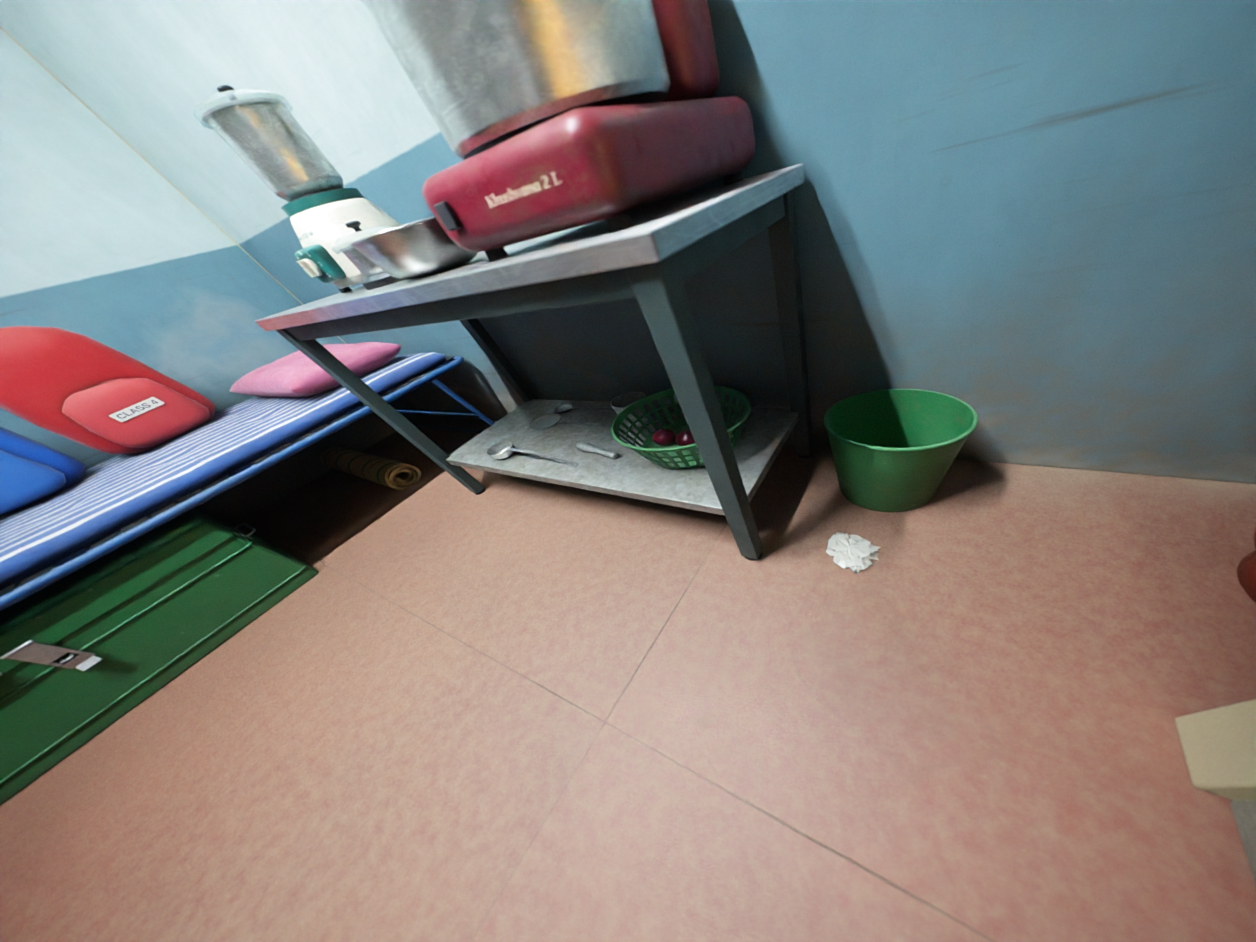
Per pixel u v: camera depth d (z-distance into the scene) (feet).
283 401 4.251
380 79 2.471
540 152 1.205
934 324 2.335
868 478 2.548
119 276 4.122
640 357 3.559
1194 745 1.505
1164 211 1.625
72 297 3.924
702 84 1.670
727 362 3.201
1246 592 1.920
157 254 4.291
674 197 2.341
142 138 3.862
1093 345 2.102
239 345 4.919
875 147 1.817
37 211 3.694
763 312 2.715
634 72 1.232
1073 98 1.489
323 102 2.759
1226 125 1.405
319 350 2.987
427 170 2.868
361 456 5.186
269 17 2.435
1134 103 1.444
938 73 1.569
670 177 1.422
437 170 2.835
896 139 1.768
